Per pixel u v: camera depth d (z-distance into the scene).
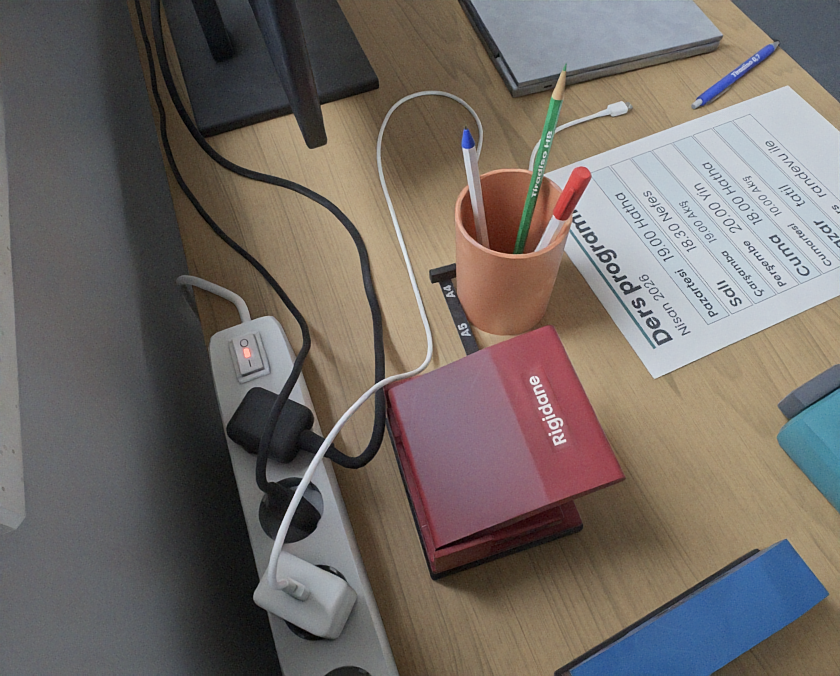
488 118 0.570
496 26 0.606
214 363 0.406
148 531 0.351
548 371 0.347
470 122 0.568
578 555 0.381
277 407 0.313
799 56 1.018
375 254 0.497
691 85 0.584
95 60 0.636
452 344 0.455
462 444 0.341
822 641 0.353
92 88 0.582
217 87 0.585
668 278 0.476
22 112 0.383
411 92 0.591
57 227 0.375
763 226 0.498
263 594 0.293
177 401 0.501
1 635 0.202
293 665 0.318
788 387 0.430
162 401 0.462
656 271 0.480
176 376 0.525
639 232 0.499
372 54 0.620
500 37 0.597
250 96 0.577
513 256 0.370
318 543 0.348
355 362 0.450
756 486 0.398
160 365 0.489
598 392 0.433
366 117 0.576
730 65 0.596
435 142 0.557
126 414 0.381
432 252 0.497
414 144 0.556
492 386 0.349
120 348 0.411
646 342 0.450
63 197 0.403
